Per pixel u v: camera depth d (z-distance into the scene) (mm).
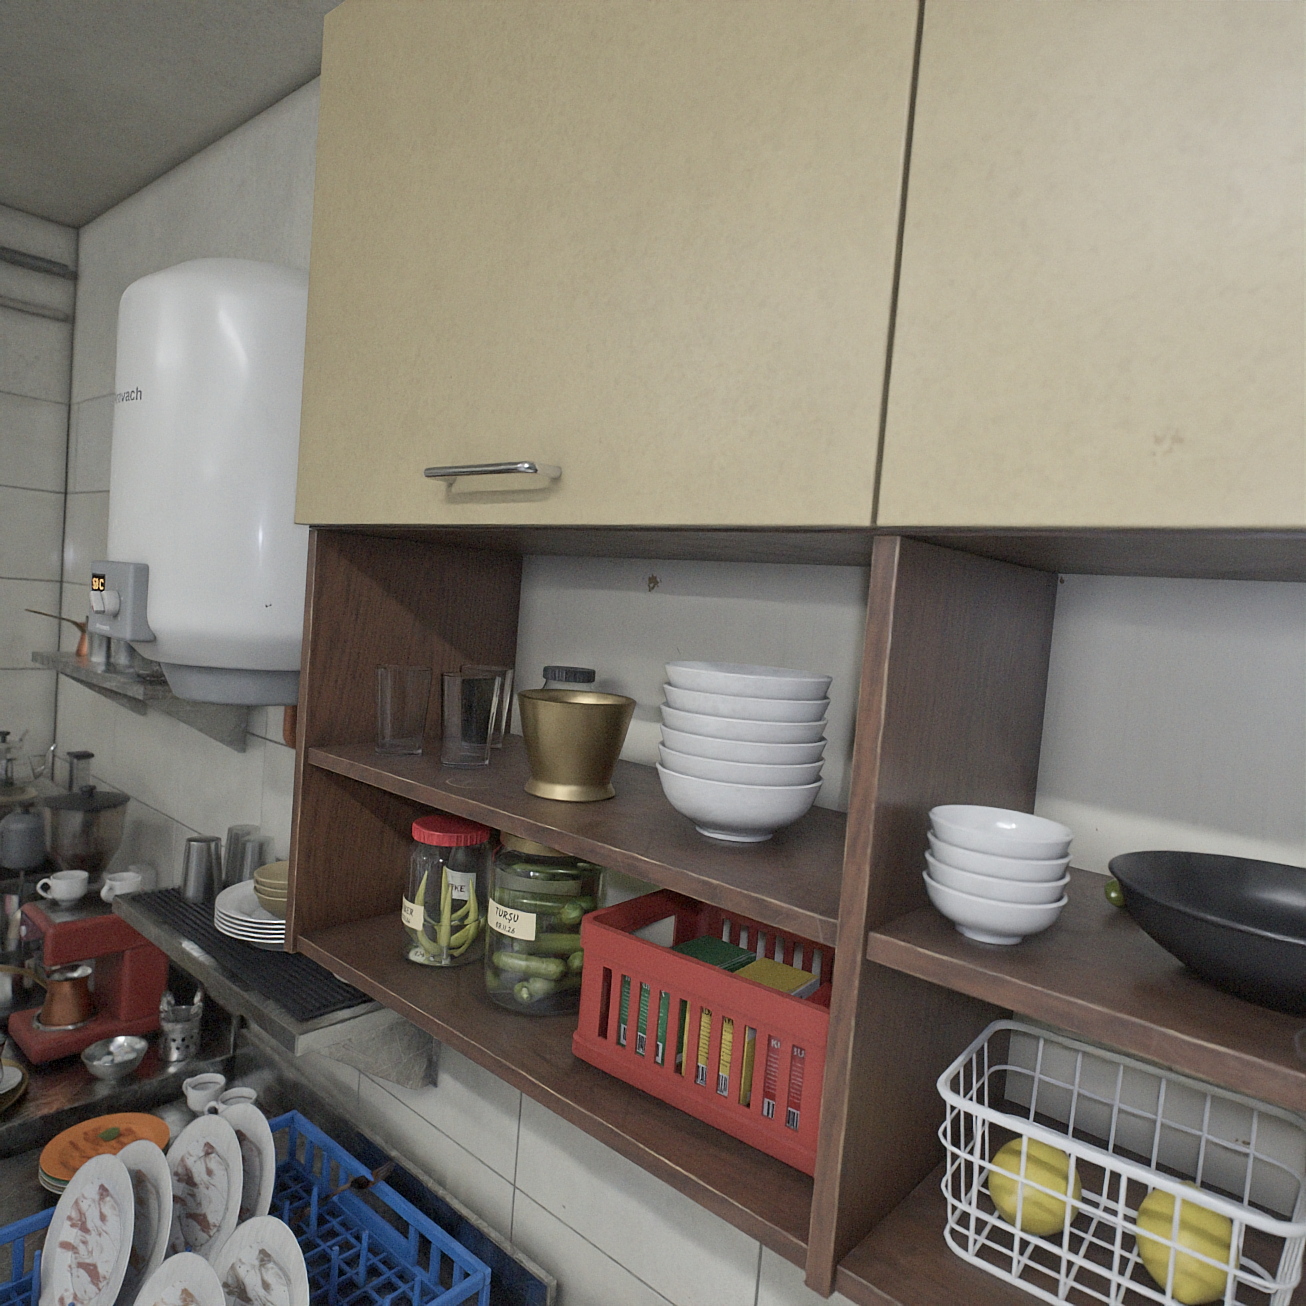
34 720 2555
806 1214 630
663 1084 744
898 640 566
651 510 663
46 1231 1308
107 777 2313
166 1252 1243
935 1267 588
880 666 562
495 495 782
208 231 1956
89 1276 1135
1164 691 730
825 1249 582
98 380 2397
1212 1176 703
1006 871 543
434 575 1145
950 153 517
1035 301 484
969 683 659
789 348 586
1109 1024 479
